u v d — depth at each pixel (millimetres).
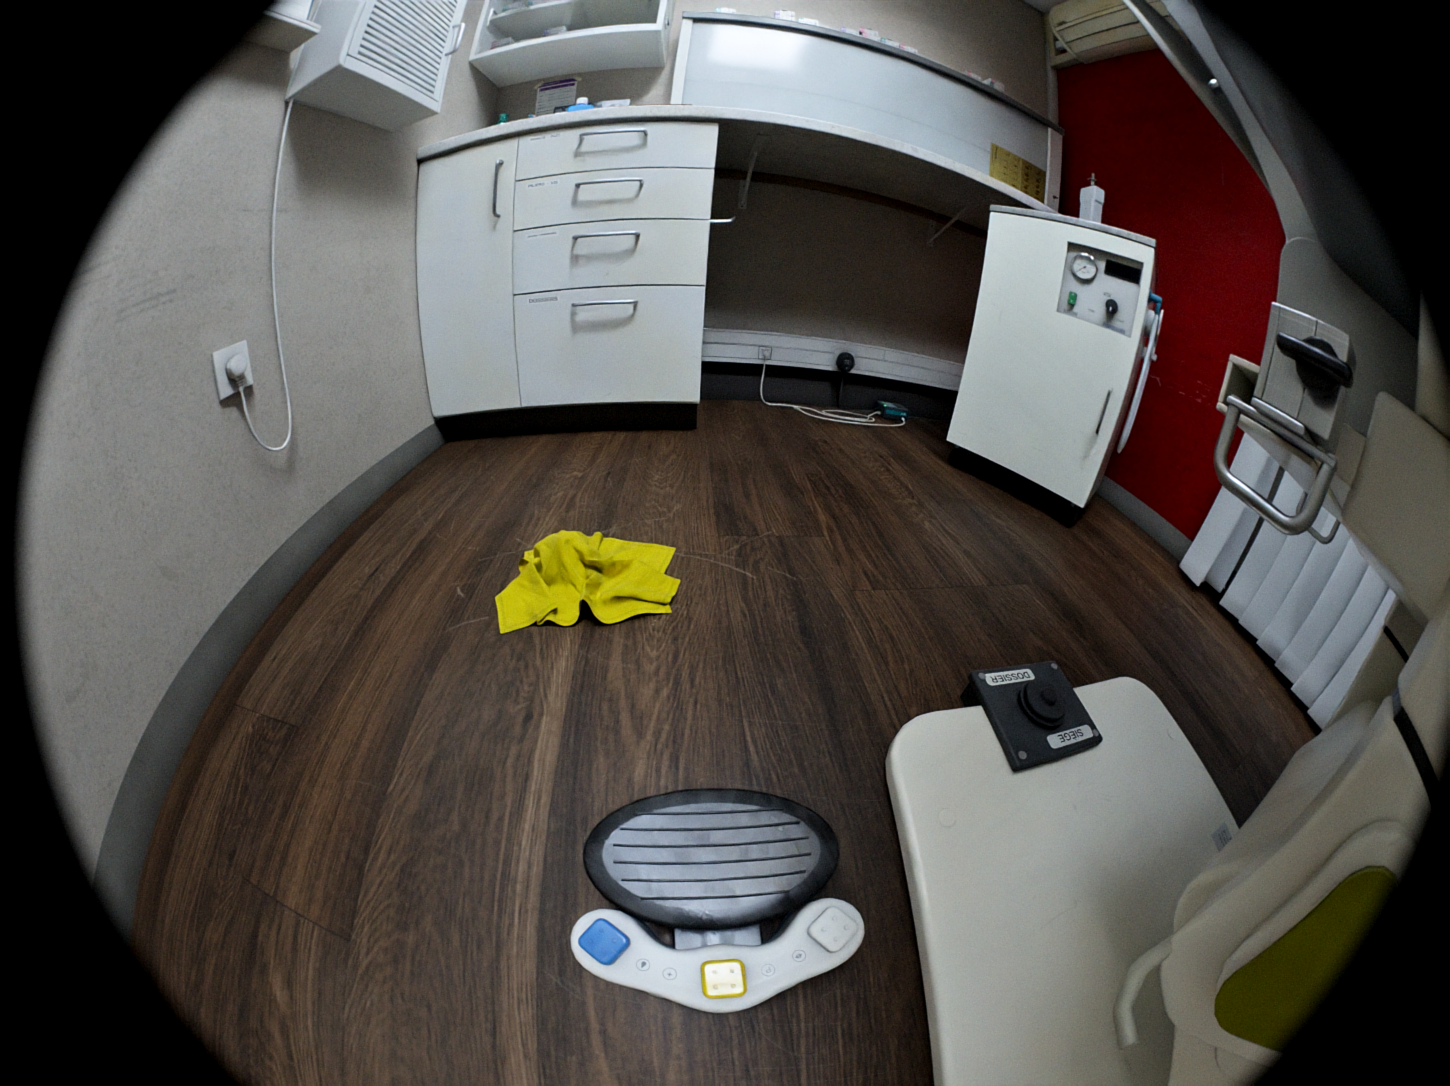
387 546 609
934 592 630
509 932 211
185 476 207
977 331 911
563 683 435
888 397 1583
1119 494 1103
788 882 247
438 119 482
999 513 916
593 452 1003
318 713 317
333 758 282
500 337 889
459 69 406
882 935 240
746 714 429
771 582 621
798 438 1196
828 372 1503
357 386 623
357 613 464
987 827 288
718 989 169
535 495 796
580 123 580
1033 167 880
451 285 770
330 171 273
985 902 230
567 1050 138
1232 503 564
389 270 610
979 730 379
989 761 347
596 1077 124
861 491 921
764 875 250
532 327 893
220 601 294
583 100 652
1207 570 653
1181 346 715
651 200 748
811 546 711
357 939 147
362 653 409
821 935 203
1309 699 297
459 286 778
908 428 1459
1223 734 348
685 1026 174
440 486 817
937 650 523
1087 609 619
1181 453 813
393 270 625
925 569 682
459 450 1007
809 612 572
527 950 203
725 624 540
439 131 518
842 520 798
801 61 681
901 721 428
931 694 461
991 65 637
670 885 239
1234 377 94
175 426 169
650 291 892
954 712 399
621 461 960
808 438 1205
